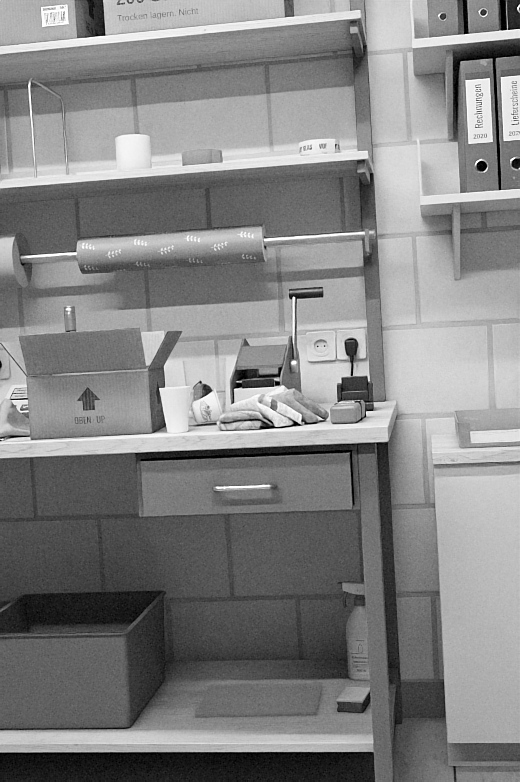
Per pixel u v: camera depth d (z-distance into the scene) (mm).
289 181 3084
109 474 3230
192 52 2957
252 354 2800
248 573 3190
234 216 3126
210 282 3149
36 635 2669
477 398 3062
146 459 2513
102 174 2841
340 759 2874
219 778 2798
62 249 3206
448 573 2696
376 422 2438
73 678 2675
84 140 3175
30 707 2698
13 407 2633
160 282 3170
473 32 2724
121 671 2655
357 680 2931
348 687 2781
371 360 3047
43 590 3285
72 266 3205
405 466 3103
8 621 2959
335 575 3154
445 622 2706
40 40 2855
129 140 2911
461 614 2699
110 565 3249
